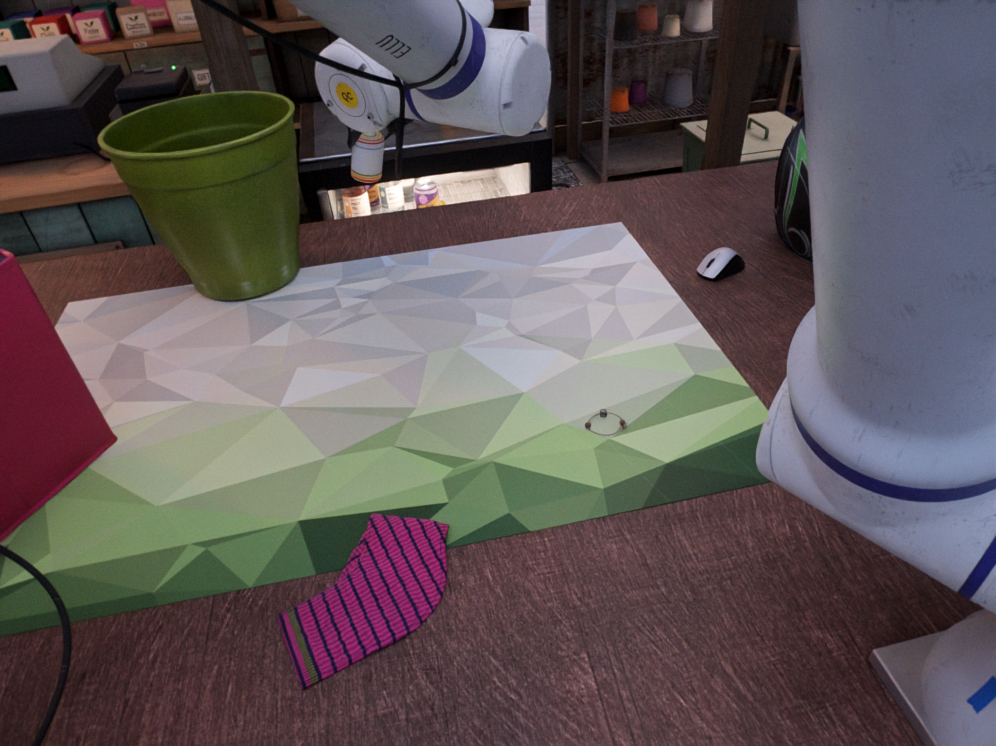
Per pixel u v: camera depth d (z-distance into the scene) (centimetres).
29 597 70.1
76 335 109.0
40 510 79.6
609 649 62.9
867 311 30.3
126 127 107.4
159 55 264.3
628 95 360.3
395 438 86.5
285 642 65.0
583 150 370.1
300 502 78.8
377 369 98.0
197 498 80.0
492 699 59.8
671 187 142.8
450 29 57.5
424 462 83.0
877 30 18.7
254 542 74.5
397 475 81.5
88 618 67.9
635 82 345.3
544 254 122.4
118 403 94.7
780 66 384.6
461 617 66.3
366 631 64.6
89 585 71.0
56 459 80.7
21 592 70.6
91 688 62.1
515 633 64.7
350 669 62.6
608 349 99.1
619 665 61.7
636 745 56.1
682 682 60.1
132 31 263.6
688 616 65.2
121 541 75.4
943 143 20.4
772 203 134.6
